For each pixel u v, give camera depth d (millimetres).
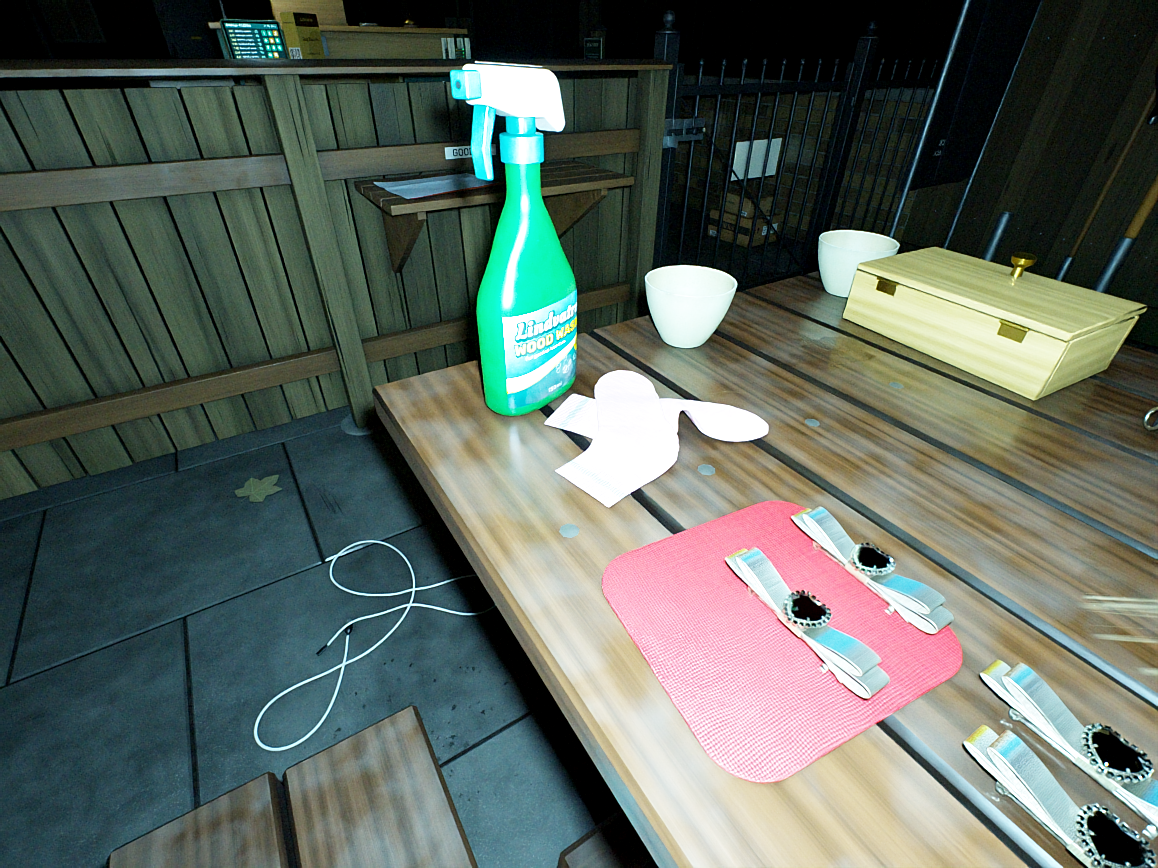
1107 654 313
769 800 251
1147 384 570
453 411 517
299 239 1531
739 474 444
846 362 604
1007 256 2739
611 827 844
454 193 1378
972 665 307
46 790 939
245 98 1325
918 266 654
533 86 394
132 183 1262
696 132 1952
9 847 872
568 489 427
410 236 1439
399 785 539
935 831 242
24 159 1180
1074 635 323
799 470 454
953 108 2391
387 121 1506
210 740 1009
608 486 427
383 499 1549
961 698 292
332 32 2950
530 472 444
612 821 851
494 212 1793
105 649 1159
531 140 406
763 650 313
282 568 1343
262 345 1614
